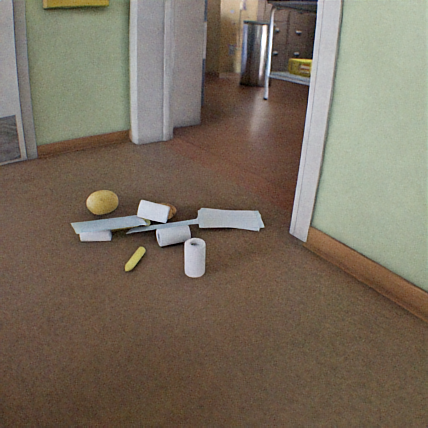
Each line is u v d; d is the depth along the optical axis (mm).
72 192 1168
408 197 704
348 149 795
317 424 504
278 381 577
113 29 1421
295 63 2568
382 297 773
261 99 2753
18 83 1275
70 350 608
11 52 1194
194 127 1918
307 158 883
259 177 1344
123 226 890
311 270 856
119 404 523
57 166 1369
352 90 743
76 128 1516
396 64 643
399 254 753
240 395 552
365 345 648
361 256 826
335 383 573
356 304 752
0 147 1319
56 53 1326
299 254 913
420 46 591
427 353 624
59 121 1456
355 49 705
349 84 744
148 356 613
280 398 548
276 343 653
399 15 602
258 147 1662
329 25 722
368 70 697
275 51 4509
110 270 820
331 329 686
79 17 1314
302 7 2422
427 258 699
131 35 1430
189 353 625
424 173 662
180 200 1148
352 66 724
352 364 608
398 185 717
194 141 1697
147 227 934
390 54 646
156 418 507
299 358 622
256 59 3176
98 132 1586
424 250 701
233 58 3809
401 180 708
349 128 777
